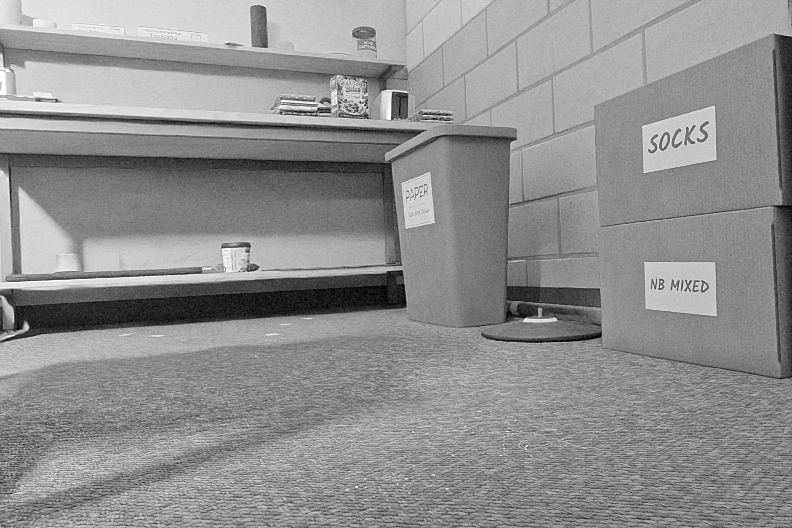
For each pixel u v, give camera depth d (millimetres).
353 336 1687
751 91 915
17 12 2353
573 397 824
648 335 1127
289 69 2866
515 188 2213
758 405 737
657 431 647
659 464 545
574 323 1494
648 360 1089
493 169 1817
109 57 2613
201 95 2752
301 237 2907
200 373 1165
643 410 738
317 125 2173
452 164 1765
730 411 715
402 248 2119
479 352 1278
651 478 511
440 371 1071
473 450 609
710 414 706
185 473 578
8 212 2399
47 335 2151
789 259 894
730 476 508
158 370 1226
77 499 521
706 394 807
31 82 2501
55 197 2523
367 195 3038
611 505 459
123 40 2430
